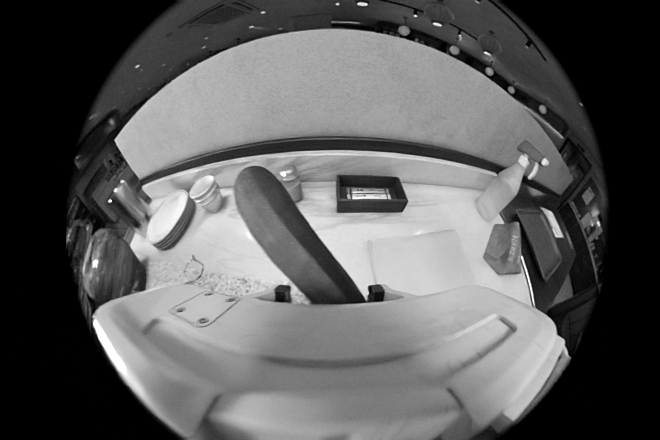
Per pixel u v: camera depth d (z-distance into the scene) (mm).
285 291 99
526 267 229
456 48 1265
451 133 280
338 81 210
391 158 322
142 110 115
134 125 127
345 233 297
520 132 208
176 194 304
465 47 1293
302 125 282
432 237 282
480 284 227
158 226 248
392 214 326
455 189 388
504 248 242
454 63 143
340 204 300
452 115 242
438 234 287
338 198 295
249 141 297
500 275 231
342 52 163
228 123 248
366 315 58
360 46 153
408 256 266
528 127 180
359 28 2075
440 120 258
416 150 319
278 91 215
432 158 332
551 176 283
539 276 200
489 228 309
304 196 350
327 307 65
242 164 313
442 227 309
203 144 273
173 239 249
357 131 299
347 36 137
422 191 373
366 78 204
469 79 160
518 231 219
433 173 354
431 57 148
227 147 298
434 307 57
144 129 159
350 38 140
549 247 248
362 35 134
